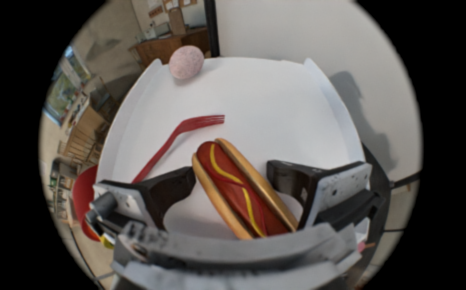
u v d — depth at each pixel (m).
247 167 0.089
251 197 0.081
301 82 0.175
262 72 0.183
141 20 0.799
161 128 0.141
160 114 0.151
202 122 0.128
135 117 0.153
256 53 0.437
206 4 0.244
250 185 0.091
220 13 0.301
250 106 0.149
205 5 0.249
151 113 0.153
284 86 0.168
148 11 0.613
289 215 0.074
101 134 1.095
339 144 0.125
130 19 0.645
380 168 0.291
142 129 0.142
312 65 0.176
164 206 0.069
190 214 0.101
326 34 0.175
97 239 0.444
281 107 0.149
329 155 0.120
